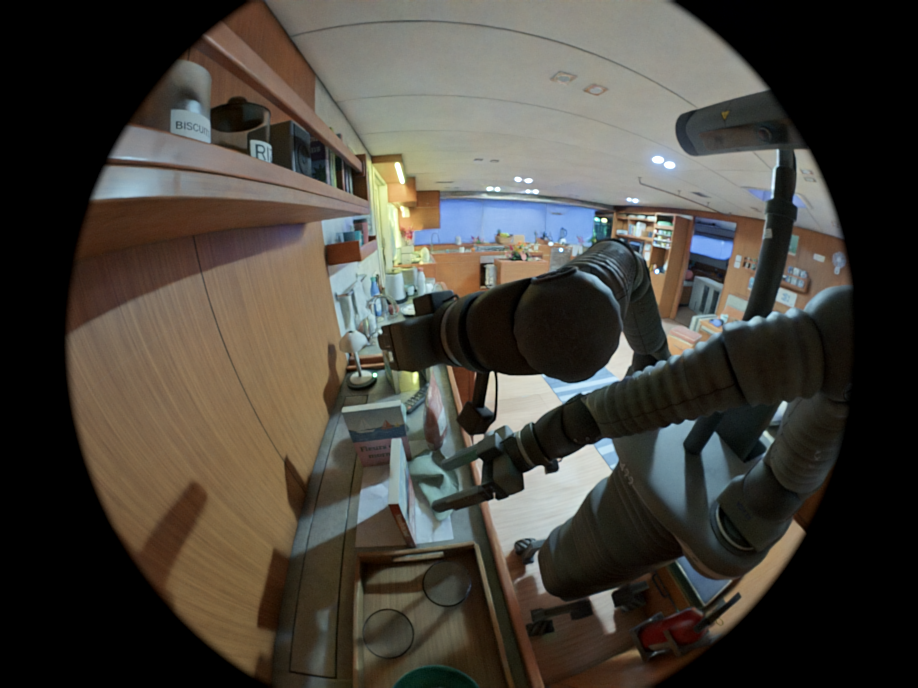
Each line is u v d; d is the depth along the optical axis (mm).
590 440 297
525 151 1729
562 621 696
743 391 127
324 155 414
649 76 484
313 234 722
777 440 155
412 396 843
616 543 470
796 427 116
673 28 240
